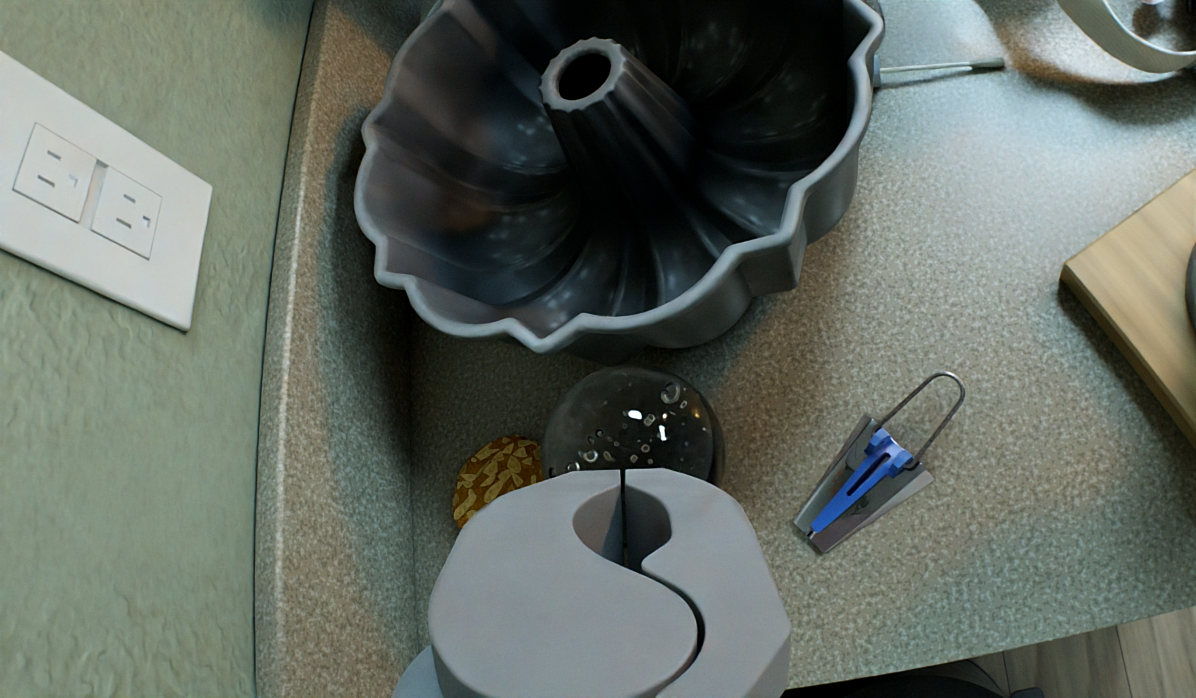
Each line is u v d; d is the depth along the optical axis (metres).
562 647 0.111
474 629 0.117
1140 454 0.268
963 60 0.358
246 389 0.332
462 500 0.372
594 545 0.178
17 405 0.220
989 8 0.361
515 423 0.392
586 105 0.315
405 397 0.421
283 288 0.354
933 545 0.292
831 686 1.085
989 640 0.270
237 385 0.327
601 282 0.394
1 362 0.217
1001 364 0.304
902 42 0.376
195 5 0.344
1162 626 0.913
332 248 0.389
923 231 0.338
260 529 0.308
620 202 0.366
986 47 0.355
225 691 0.270
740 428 0.343
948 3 0.372
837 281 0.348
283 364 0.336
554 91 0.327
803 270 0.356
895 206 0.348
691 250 0.373
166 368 0.290
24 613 0.203
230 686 0.274
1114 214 0.302
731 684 0.100
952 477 0.298
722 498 0.169
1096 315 0.287
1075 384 0.288
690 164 0.360
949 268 0.327
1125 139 0.310
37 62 0.250
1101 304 0.280
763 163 0.377
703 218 0.372
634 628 0.116
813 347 0.342
